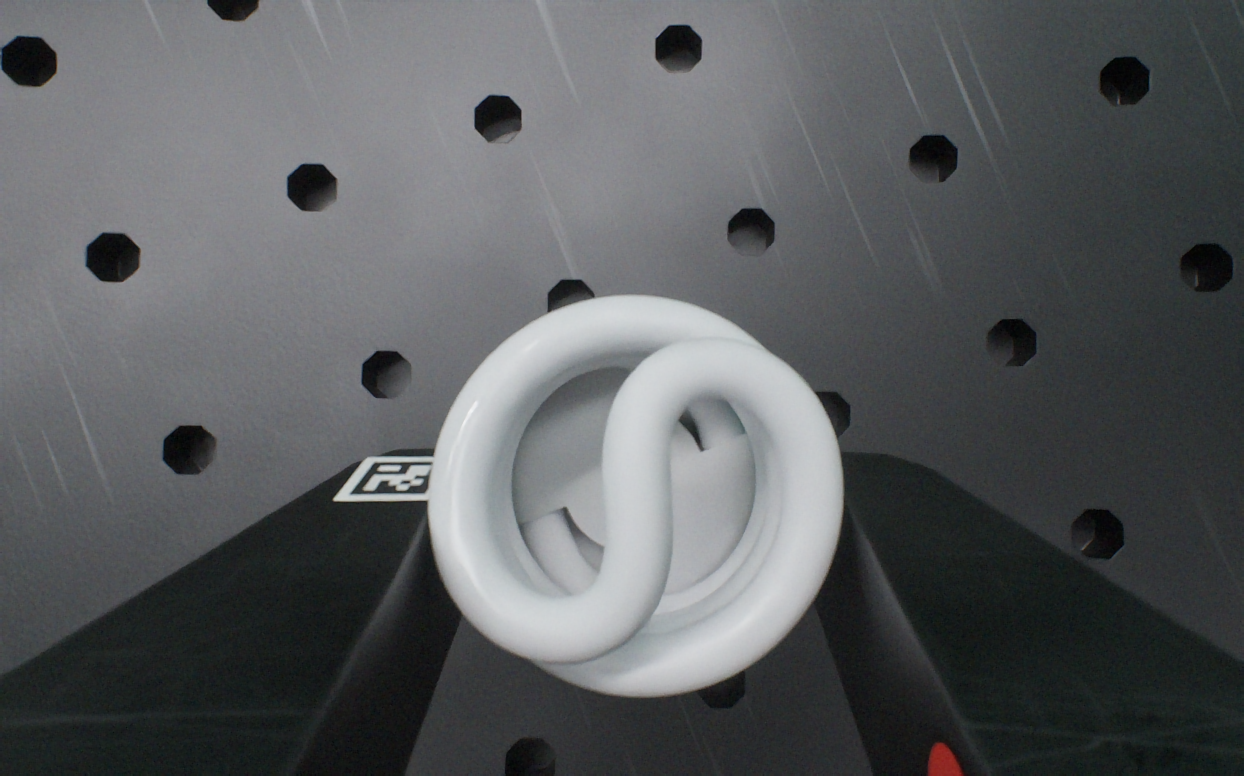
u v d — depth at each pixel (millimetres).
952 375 204
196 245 204
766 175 207
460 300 204
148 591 89
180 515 200
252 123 206
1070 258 206
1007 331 217
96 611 199
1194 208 207
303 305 203
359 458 201
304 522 102
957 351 205
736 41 208
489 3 208
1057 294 206
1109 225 207
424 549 102
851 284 205
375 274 204
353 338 203
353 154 206
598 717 199
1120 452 204
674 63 220
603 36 208
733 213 206
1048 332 205
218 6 212
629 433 96
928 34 209
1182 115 209
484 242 205
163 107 206
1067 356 205
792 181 207
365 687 82
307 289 204
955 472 203
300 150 205
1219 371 205
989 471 203
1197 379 205
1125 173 208
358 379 202
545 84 207
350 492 109
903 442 203
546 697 199
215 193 205
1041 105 208
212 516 200
